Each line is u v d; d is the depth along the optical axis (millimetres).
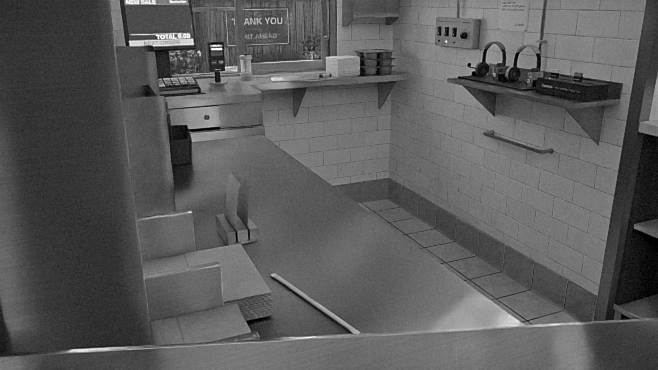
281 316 820
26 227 302
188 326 704
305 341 296
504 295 2655
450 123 3158
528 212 2669
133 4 2695
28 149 291
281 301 861
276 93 3417
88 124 299
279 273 949
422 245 3198
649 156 2111
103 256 323
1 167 289
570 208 2424
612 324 398
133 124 1002
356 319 811
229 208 1090
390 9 3483
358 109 3671
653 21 1960
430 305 846
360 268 963
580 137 2323
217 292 751
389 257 1003
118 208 319
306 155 3619
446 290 889
